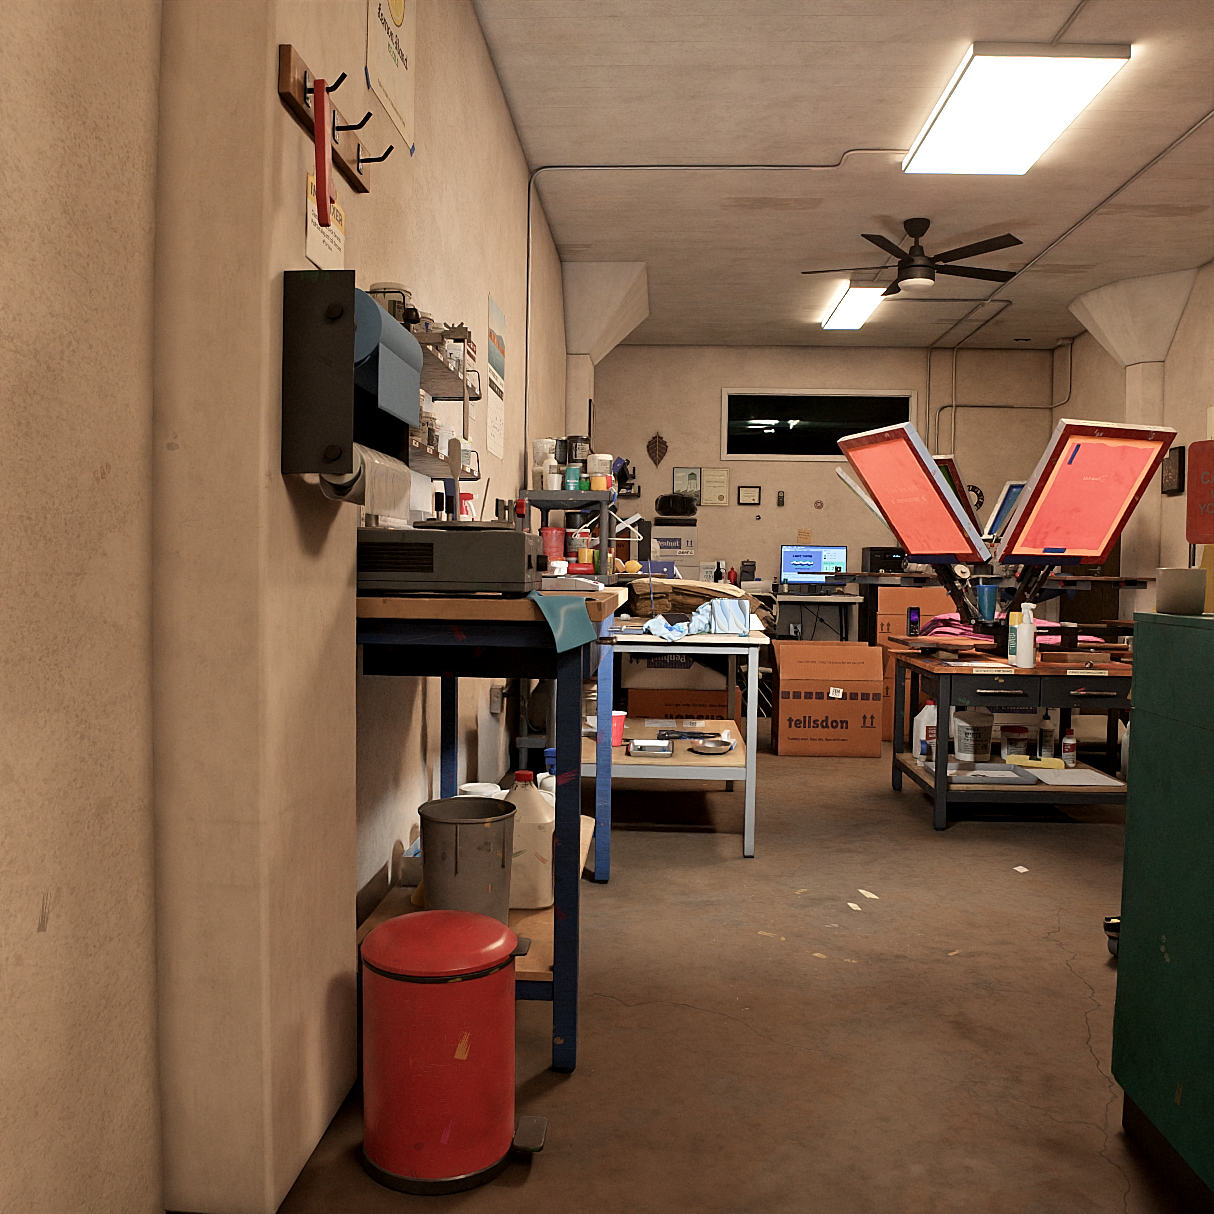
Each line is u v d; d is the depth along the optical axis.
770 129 4.670
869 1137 1.723
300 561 1.559
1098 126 4.511
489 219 4.072
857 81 4.173
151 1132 1.432
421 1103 1.539
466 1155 1.557
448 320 3.353
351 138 1.696
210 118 1.401
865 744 5.307
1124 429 3.660
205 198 1.406
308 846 1.612
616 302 6.993
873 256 6.561
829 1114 1.799
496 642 1.916
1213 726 1.490
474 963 1.552
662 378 9.357
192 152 1.404
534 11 3.678
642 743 3.762
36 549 1.157
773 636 8.635
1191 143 4.643
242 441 1.416
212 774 1.436
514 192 4.711
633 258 6.717
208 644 1.429
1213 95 4.153
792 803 4.249
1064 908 2.928
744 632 3.493
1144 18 3.586
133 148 1.342
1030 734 5.075
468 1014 1.549
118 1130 1.341
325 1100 1.700
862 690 5.297
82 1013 1.257
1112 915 2.865
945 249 6.373
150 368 1.411
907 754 4.481
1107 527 3.966
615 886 3.109
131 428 1.365
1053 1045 2.064
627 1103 1.833
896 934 2.716
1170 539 6.940
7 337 1.093
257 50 1.394
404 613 1.888
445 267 3.289
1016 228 5.934
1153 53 3.834
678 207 5.736
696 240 6.319
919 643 4.055
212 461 1.419
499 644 1.916
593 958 2.528
